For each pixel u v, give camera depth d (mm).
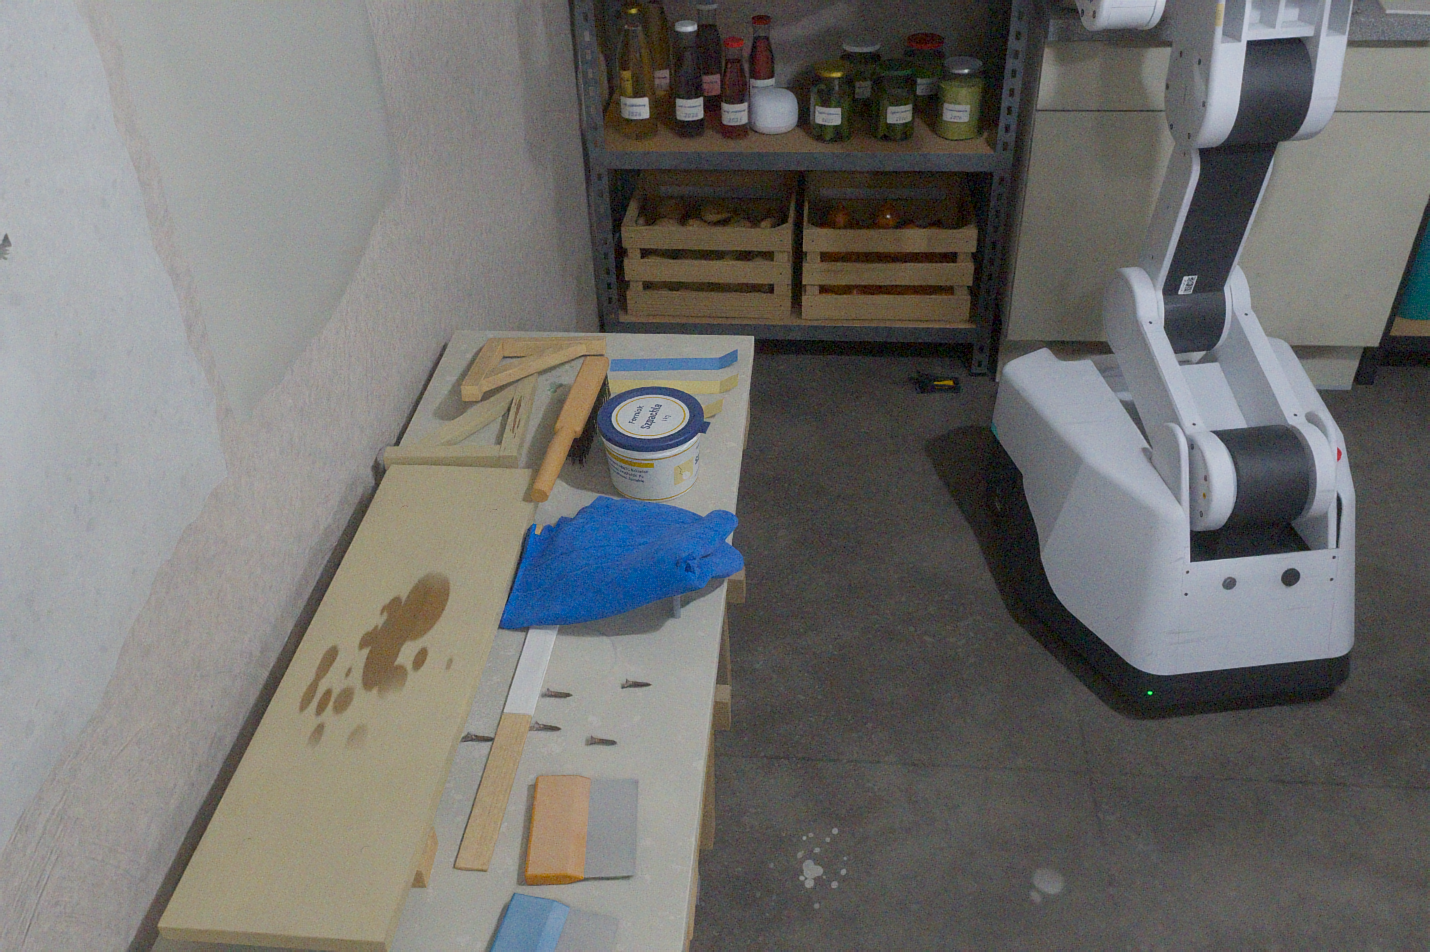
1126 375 2164
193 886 987
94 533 926
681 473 1413
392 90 1541
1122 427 2112
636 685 1203
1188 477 1932
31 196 841
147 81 985
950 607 2328
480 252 1952
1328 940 1763
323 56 1316
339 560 1415
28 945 870
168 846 1056
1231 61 1770
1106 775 2006
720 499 1431
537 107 2302
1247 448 1909
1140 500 1973
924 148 2658
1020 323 2765
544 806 1074
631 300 2944
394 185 1551
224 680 1148
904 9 2877
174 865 1067
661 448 1372
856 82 2762
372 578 1275
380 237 1514
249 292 1163
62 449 884
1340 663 2048
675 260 2872
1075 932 1784
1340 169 2495
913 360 3021
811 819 1954
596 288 2946
